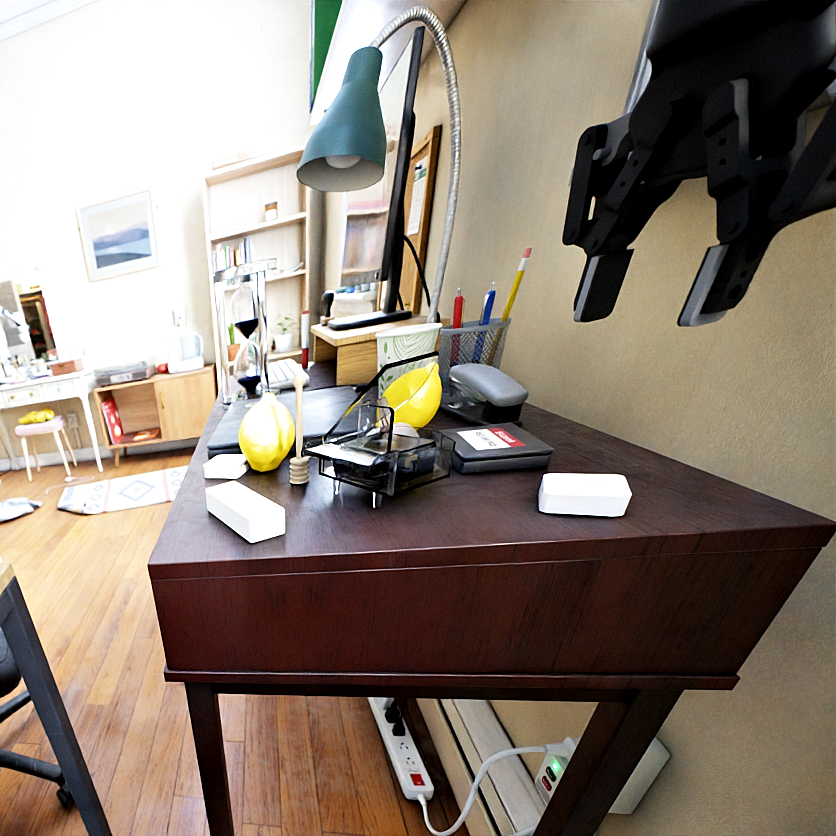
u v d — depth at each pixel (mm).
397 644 387
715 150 222
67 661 1605
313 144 566
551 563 323
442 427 574
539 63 677
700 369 445
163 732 1249
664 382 486
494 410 519
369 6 844
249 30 2550
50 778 1067
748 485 404
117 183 3037
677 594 316
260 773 1086
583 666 361
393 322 915
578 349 616
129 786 1122
